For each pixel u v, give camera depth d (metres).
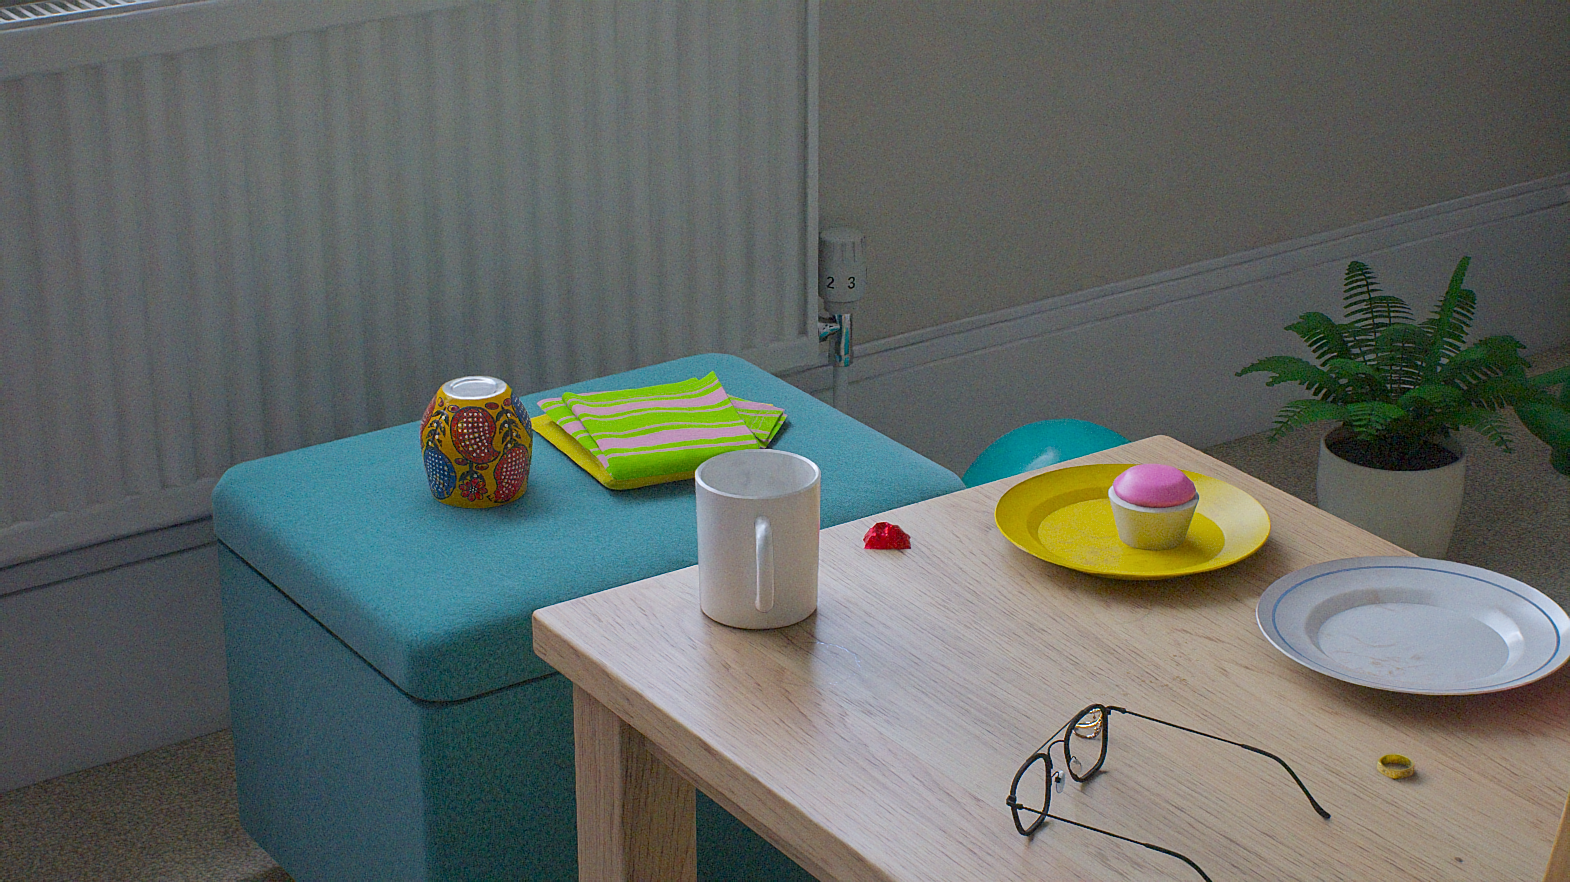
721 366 2.539
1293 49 3.248
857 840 1.684
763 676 1.872
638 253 2.732
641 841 1.975
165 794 2.618
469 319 2.660
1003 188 3.076
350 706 2.211
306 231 2.530
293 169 2.510
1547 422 3.222
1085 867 1.657
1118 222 3.183
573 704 2.167
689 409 2.365
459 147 2.597
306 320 2.561
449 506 2.257
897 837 1.687
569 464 2.331
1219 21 3.172
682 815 1.988
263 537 2.274
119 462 2.501
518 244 2.655
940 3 2.951
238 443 2.566
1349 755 1.777
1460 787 1.741
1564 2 3.473
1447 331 3.063
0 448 2.435
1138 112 3.148
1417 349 2.932
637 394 2.398
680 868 2.002
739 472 1.968
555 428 2.377
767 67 2.748
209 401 2.530
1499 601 1.939
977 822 1.703
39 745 2.624
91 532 2.504
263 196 2.499
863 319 3.026
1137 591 1.987
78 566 2.596
